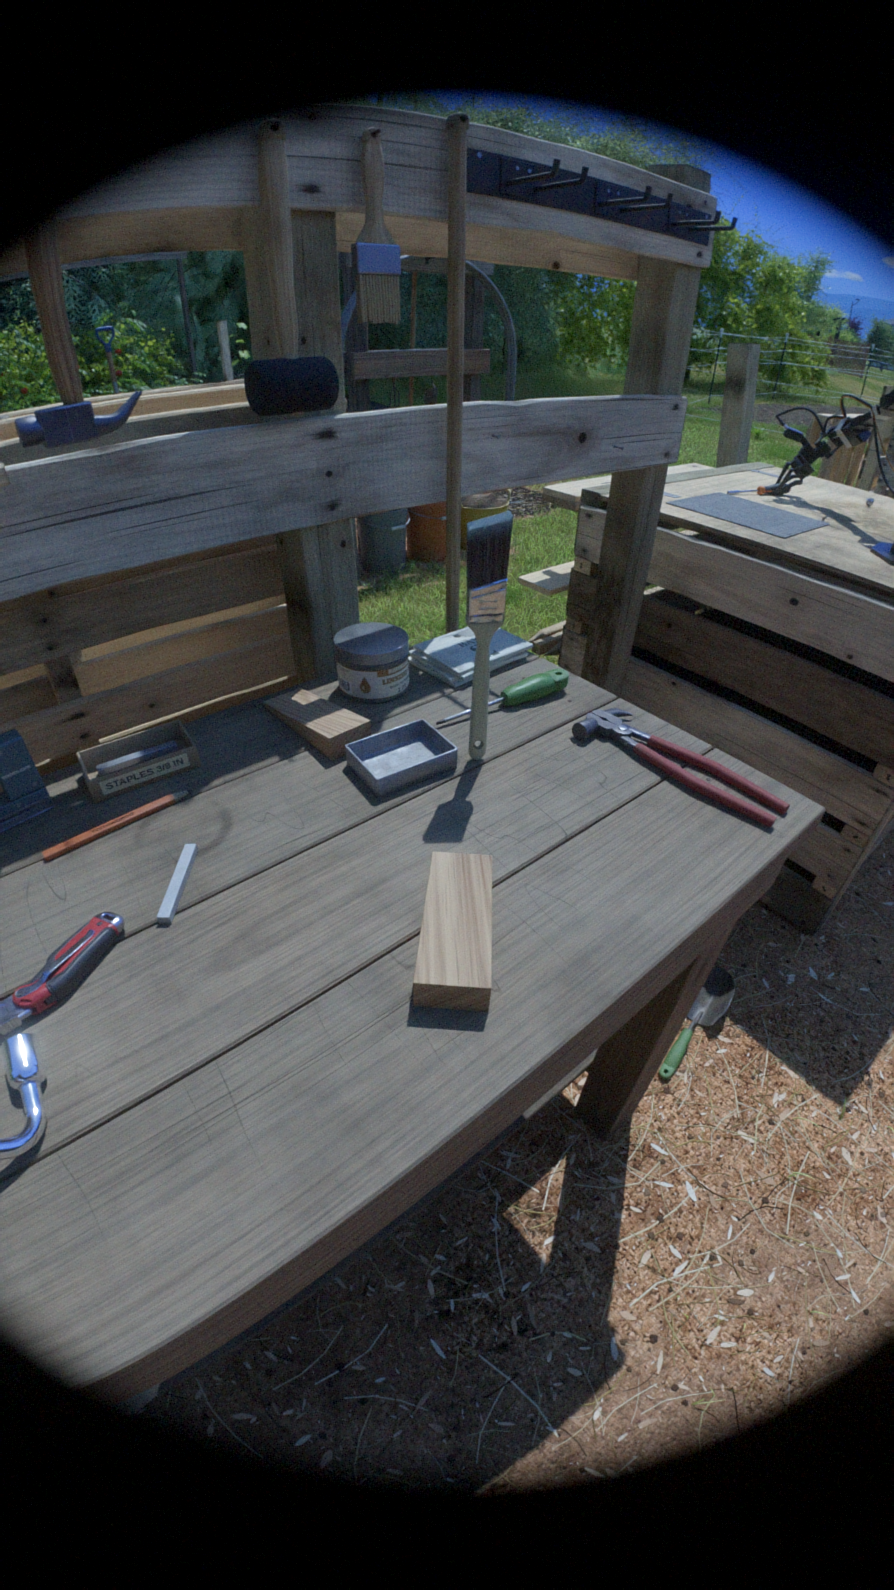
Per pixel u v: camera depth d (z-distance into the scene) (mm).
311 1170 386
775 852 623
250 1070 439
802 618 1277
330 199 623
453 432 867
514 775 718
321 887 579
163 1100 418
